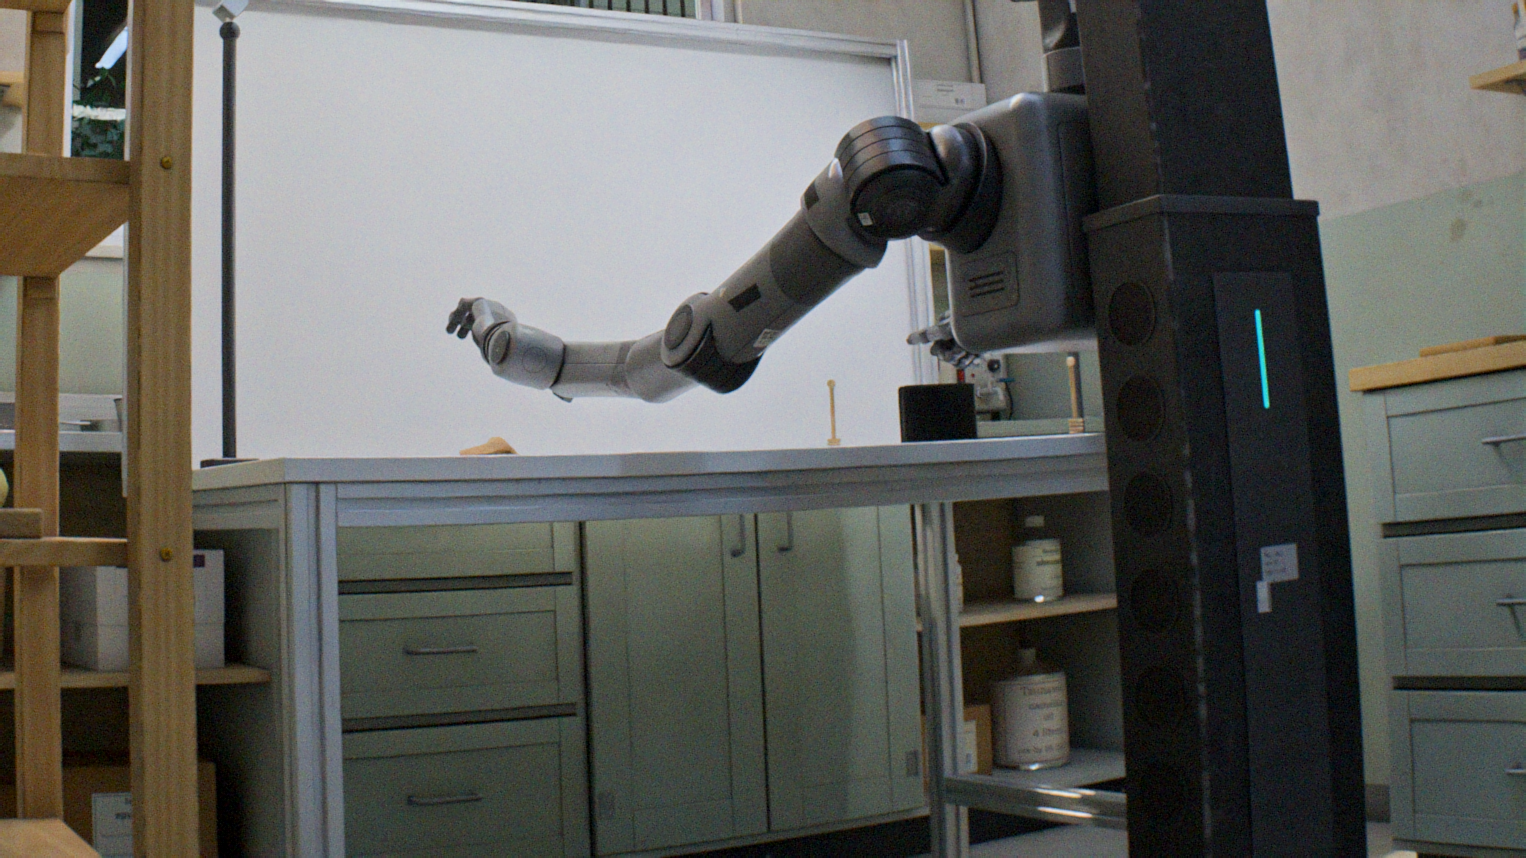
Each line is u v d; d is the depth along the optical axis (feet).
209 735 9.981
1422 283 9.890
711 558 10.023
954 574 9.498
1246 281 4.911
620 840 9.322
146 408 3.343
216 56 8.802
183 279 3.441
